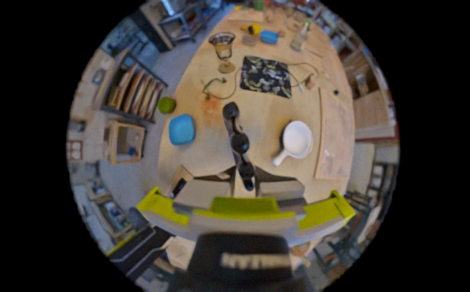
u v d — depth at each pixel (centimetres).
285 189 6.2
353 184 95.3
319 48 29.0
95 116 38.3
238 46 32.3
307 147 27.0
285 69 30.7
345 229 66.6
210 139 32.6
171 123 29.8
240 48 32.1
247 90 31.8
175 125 31.8
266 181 7.7
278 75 30.9
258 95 31.7
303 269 81.0
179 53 117.1
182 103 33.3
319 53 29.2
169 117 33.6
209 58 32.9
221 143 32.3
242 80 31.8
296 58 30.5
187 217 5.3
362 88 46.8
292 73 30.8
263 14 31.2
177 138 32.2
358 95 70.0
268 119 31.5
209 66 32.8
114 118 71.0
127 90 64.8
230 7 112.9
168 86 116.7
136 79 63.9
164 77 117.8
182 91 33.4
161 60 119.9
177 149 33.3
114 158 61.1
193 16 89.1
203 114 32.8
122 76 51.8
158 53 121.5
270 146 31.4
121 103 65.3
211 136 32.5
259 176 8.8
